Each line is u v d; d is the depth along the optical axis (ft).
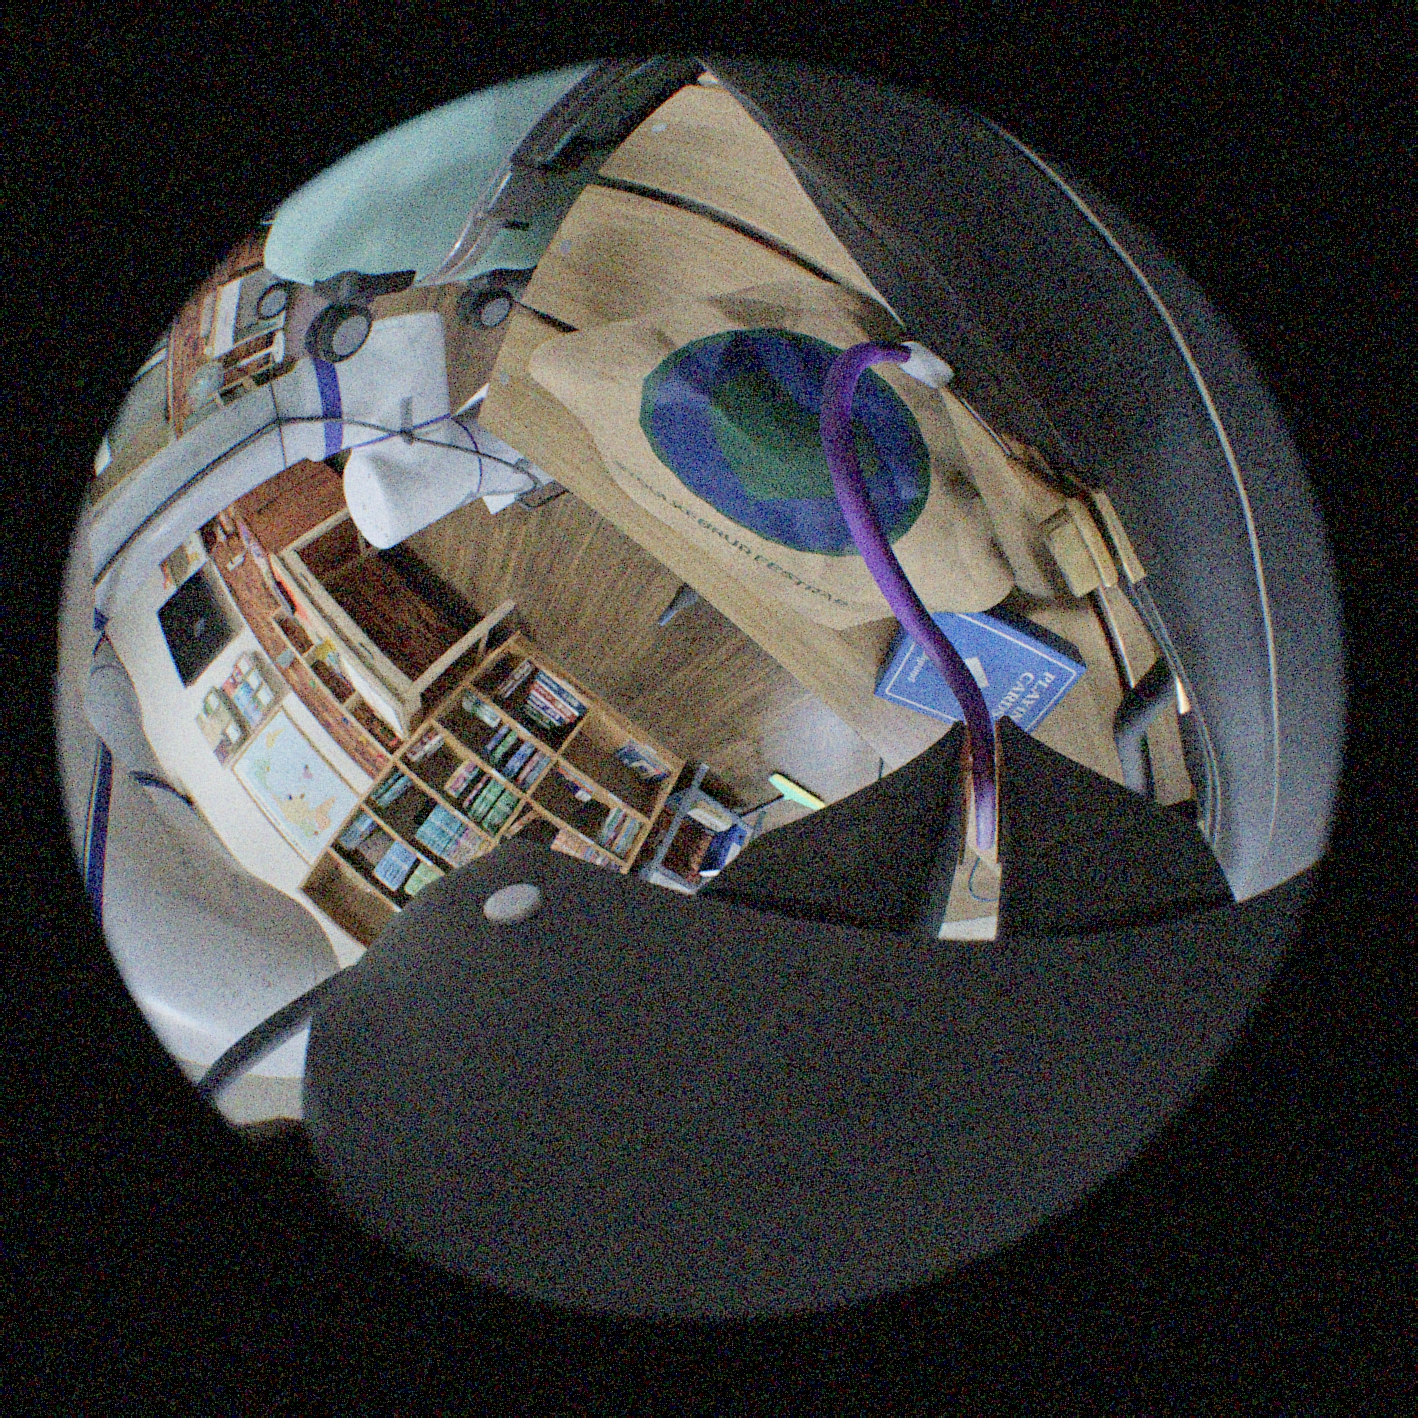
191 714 2.652
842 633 0.642
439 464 1.368
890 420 0.246
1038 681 0.467
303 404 0.660
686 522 0.446
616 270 0.333
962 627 0.478
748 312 0.237
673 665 5.233
